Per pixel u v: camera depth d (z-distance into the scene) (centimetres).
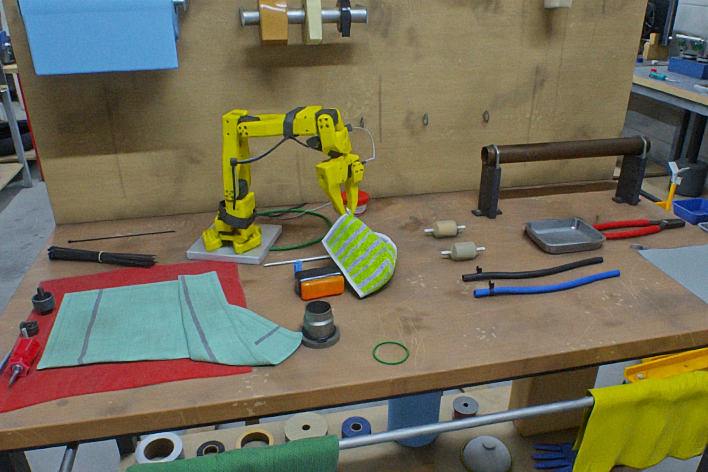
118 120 109.2
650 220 117.2
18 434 64.7
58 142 108.5
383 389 73.4
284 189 122.7
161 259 102.0
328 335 79.0
